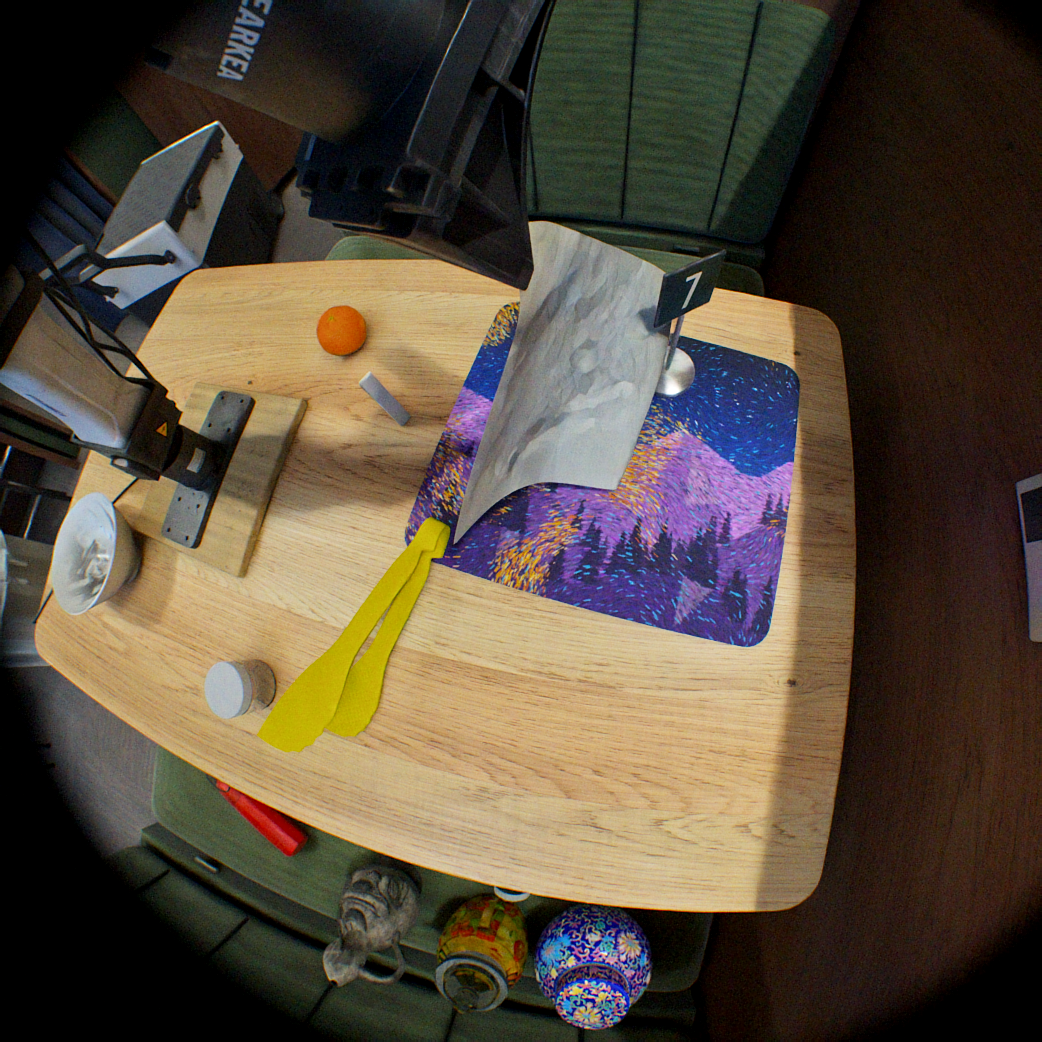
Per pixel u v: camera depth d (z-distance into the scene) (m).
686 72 0.544
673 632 0.363
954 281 0.308
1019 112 0.200
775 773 0.319
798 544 0.389
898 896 0.221
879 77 0.400
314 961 0.365
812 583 0.377
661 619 0.363
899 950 0.192
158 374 0.456
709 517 0.394
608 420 0.371
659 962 0.436
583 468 0.382
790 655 0.355
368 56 0.064
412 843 0.292
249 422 0.413
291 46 0.052
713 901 0.278
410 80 0.074
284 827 0.457
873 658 0.370
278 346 0.465
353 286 0.495
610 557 0.381
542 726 0.334
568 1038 0.339
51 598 0.340
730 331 0.470
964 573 0.273
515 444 0.307
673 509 0.396
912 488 0.360
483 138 0.117
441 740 0.327
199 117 1.117
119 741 0.848
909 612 0.332
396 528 0.390
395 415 0.405
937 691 0.270
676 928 0.459
